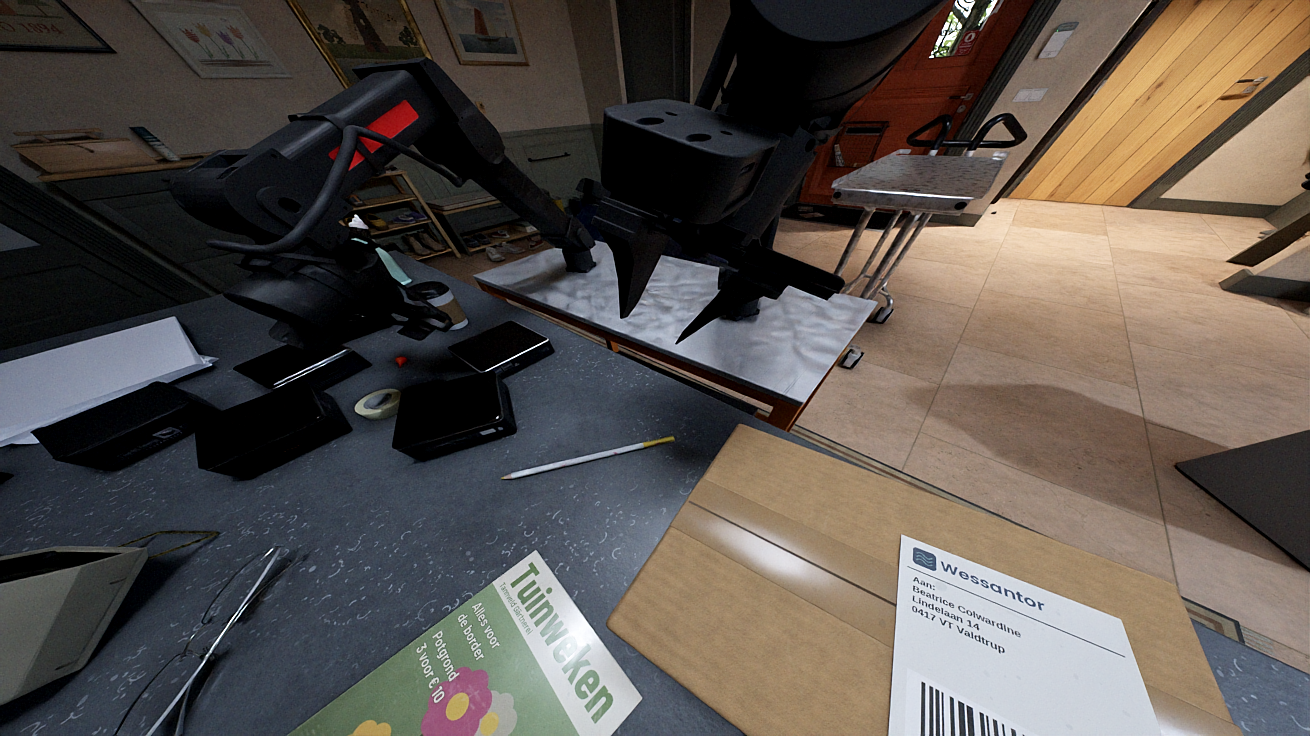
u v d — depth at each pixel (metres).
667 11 2.776
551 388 0.465
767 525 0.212
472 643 0.245
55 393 0.467
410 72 0.309
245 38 1.713
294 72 1.888
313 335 0.325
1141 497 0.964
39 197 1.558
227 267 1.935
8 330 1.752
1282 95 2.311
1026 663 0.156
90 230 1.698
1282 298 1.746
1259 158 2.519
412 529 0.316
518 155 2.982
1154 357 1.434
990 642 0.163
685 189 0.096
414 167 2.504
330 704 0.223
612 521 0.313
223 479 0.370
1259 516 0.871
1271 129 2.415
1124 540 0.877
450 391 0.404
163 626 0.263
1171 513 0.925
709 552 0.201
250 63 1.765
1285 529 0.832
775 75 0.102
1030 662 0.157
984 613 0.172
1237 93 2.397
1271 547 0.849
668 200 0.101
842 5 0.076
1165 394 1.267
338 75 1.990
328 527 0.321
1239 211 2.718
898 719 0.144
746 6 0.080
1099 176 3.022
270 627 0.260
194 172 0.228
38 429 0.386
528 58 2.638
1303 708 0.203
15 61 1.381
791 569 0.192
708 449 0.372
